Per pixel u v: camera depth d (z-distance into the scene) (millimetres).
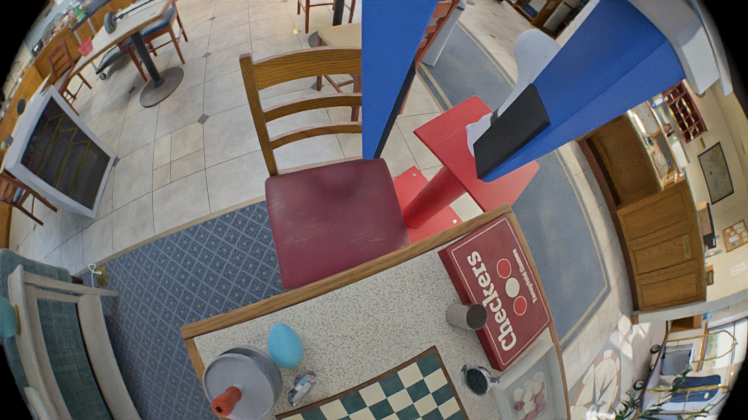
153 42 1372
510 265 476
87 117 1010
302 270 681
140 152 1094
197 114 1253
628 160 1597
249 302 1039
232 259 1078
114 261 881
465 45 2041
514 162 60
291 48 1560
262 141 631
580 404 1166
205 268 1032
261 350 369
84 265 786
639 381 1274
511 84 1988
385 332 425
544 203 1591
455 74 1810
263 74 461
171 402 750
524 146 54
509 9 3094
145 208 1023
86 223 858
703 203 679
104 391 482
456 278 455
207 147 1208
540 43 329
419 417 377
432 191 939
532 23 3057
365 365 400
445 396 399
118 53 1091
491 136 66
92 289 621
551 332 490
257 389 300
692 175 1371
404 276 463
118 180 1007
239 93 1354
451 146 650
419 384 400
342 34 1022
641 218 1433
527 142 52
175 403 757
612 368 1324
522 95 51
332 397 365
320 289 425
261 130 595
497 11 2814
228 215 1133
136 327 825
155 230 1010
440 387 404
